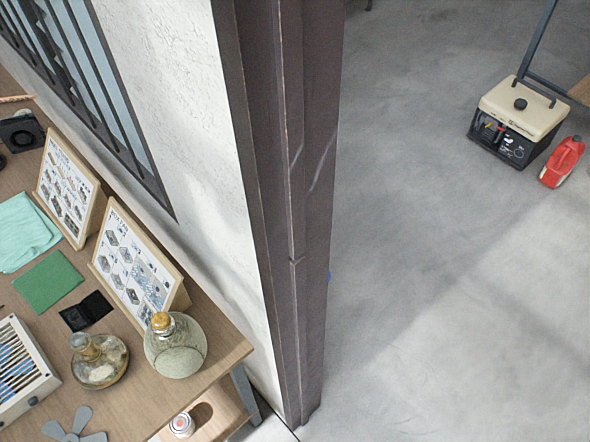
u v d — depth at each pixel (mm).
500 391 2038
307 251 927
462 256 2391
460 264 2367
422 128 2862
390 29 3377
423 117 2911
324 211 868
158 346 1111
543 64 3139
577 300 2250
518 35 3305
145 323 1300
